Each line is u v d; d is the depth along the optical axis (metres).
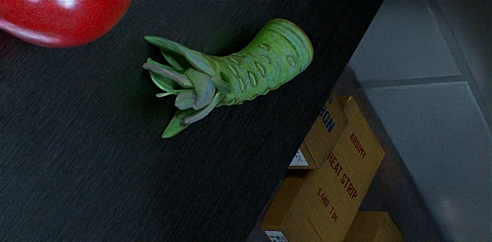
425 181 1.380
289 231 1.076
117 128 0.497
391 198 1.291
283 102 0.600
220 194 0.554
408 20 1.180
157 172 0.517
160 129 0.520
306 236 1.098
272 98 0.592
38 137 0.460
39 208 0.459
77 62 0.479
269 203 1.099
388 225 1.189
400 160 1.372
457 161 1.320
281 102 0.599
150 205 0.513
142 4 0.513
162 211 0.519
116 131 0.496
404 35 1.200
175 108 0.529
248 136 0.574
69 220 0.472
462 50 1.177
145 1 0.515
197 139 0.541
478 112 1.237
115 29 0.498
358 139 1.183
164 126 0.522
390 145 1.359
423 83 1.247
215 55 0.555
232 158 0.563
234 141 0.565
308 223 1.102
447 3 1.135
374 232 1.174
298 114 0.611
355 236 1.185
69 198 0.472
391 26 1.199
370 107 1.321
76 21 0.418
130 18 0.506
